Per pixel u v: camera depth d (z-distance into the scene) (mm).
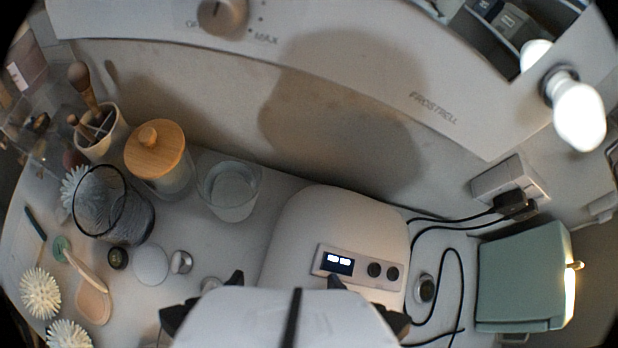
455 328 284
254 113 237
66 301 124
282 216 257
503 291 319
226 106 232
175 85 205
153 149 188
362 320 84
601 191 161
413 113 141
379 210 251
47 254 133
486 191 231
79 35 81
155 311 187
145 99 230
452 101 121
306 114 226
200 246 244
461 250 373
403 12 80
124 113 264
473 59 89
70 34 76
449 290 325
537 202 216
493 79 94
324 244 207
